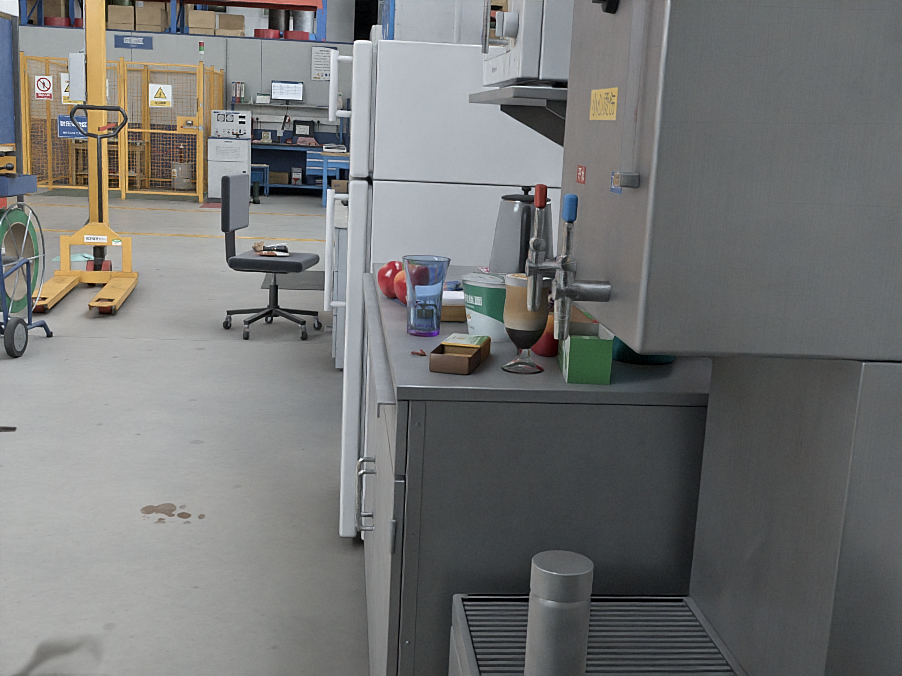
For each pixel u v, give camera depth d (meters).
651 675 1.380
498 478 1.622
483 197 2.969
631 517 1.656
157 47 16.906
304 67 17.182
